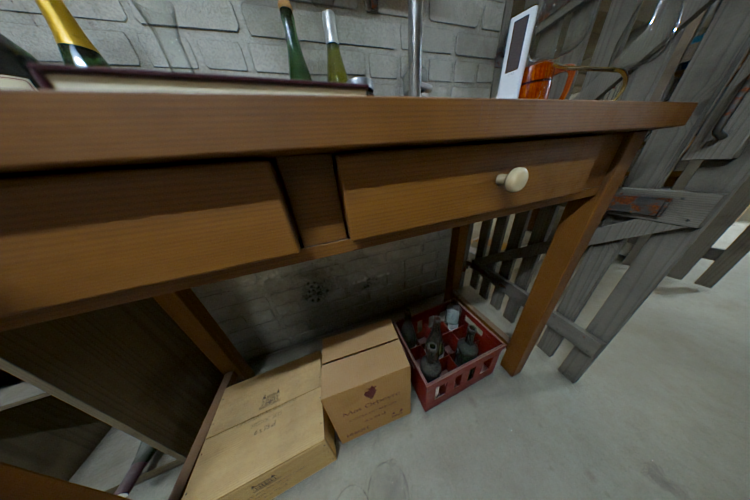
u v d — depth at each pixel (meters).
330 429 0.555
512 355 0.674
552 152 0.253
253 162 0.143
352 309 0.952
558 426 0.566
